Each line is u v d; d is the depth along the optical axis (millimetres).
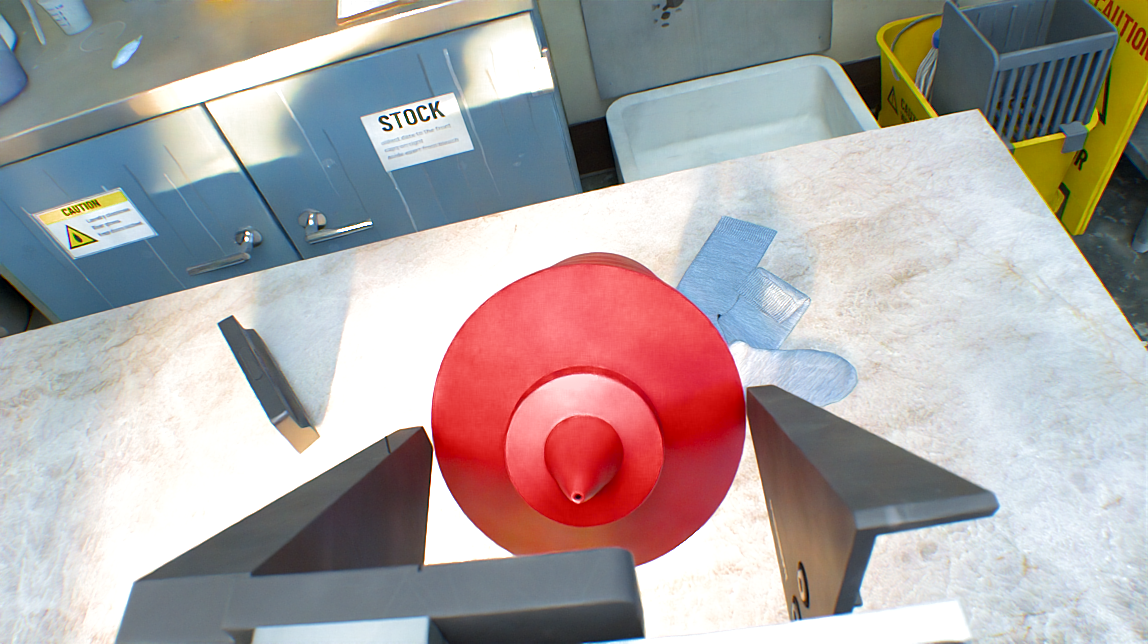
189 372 832
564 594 93
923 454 628
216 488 735
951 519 98
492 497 194
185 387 820
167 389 823
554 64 1755
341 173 1123
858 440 132
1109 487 579
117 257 1173
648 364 185
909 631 88
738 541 615
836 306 731
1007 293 704
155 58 1016
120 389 837
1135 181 1684
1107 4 1403
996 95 1298
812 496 125
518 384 184
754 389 189
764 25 1735
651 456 175
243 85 984
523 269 831
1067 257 714
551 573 95
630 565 96
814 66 1790
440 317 812
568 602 92
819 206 809
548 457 171
